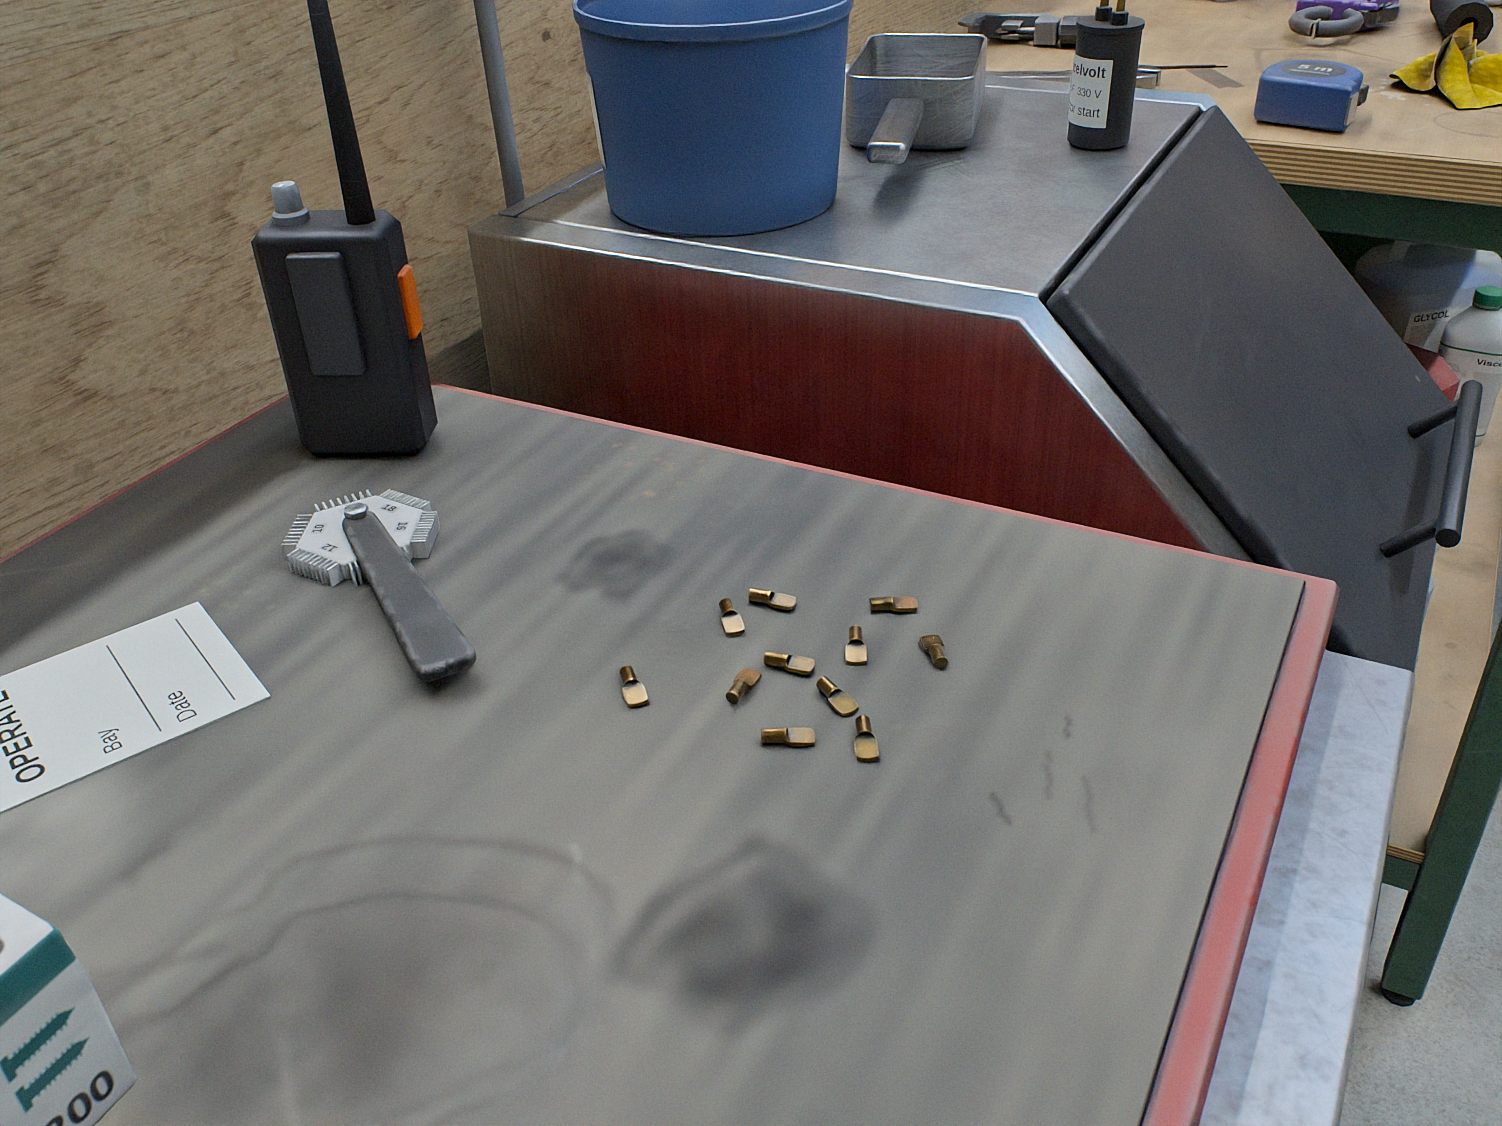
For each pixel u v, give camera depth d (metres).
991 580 0.507
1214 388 0.687
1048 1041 0.336
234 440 0.627
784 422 0.707
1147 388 0.640
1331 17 1.306
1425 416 0.830
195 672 0.476
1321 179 1.017
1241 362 0.723
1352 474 0.749
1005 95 0.935
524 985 0.357
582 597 0.508
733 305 0.684
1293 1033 0.364
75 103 0.590
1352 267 2.247
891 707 0.447
